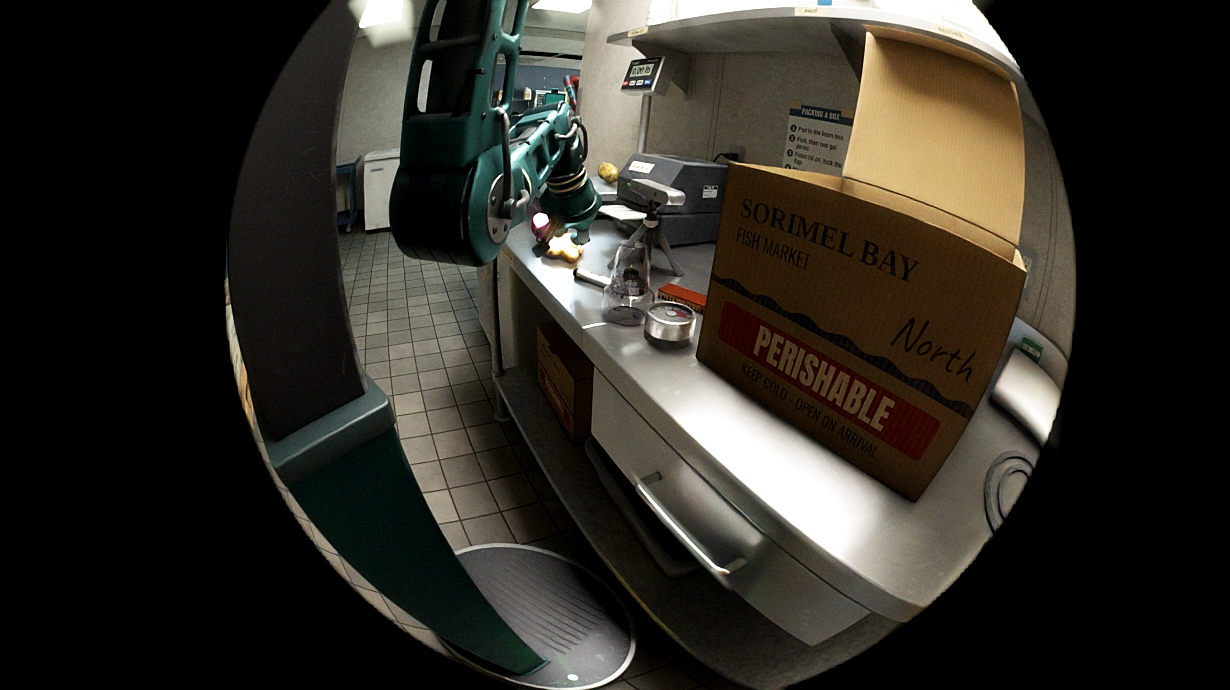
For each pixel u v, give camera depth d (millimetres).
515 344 1614
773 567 312
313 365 129
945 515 257
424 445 1324
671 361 528
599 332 576
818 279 378
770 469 357
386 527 161
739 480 345
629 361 517
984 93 375
